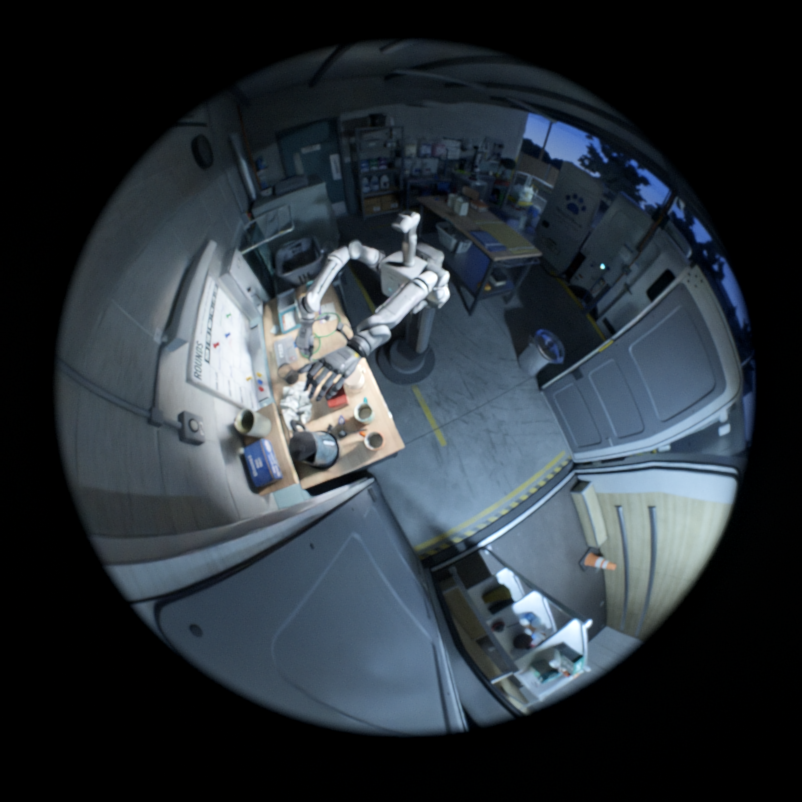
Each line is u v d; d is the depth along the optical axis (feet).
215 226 1.968
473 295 6.669
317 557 0.948
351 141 5.680
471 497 5.327
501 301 7.824
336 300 3.941
